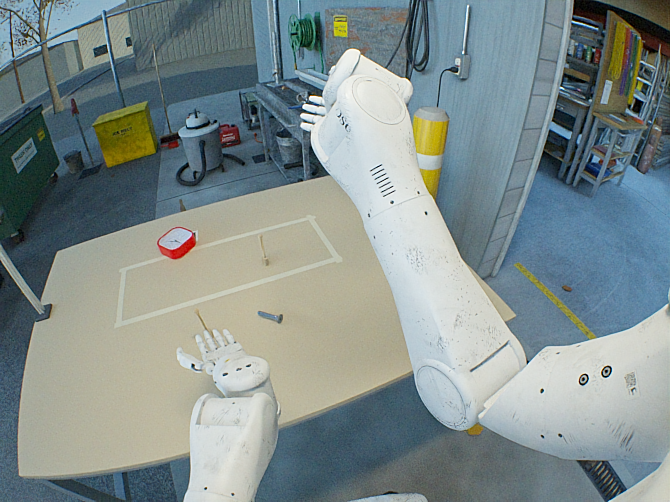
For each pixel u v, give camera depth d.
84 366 0.653
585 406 0.150
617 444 0.123
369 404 1.308
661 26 2.080
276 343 0.734
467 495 0.974
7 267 0.621
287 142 2.615
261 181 2.800
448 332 0.273
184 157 3.326
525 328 1.563
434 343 0.282
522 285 1.803
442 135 1.123
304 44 2.642
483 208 1.568
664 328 0.111
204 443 0.317
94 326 0.751
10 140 2.035
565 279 1.824
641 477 0.796
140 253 0.986
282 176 2.859
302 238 1.028
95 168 3.347
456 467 1.069
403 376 0.674
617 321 1.527
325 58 2.724
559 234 2.187
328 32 2.435
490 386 0.262
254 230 1.065
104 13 2.539
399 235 0.300
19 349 1.394
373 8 1.762
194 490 0.267
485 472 1.036
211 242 1.021
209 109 4.824
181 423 0.575
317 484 1.050
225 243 1.016
